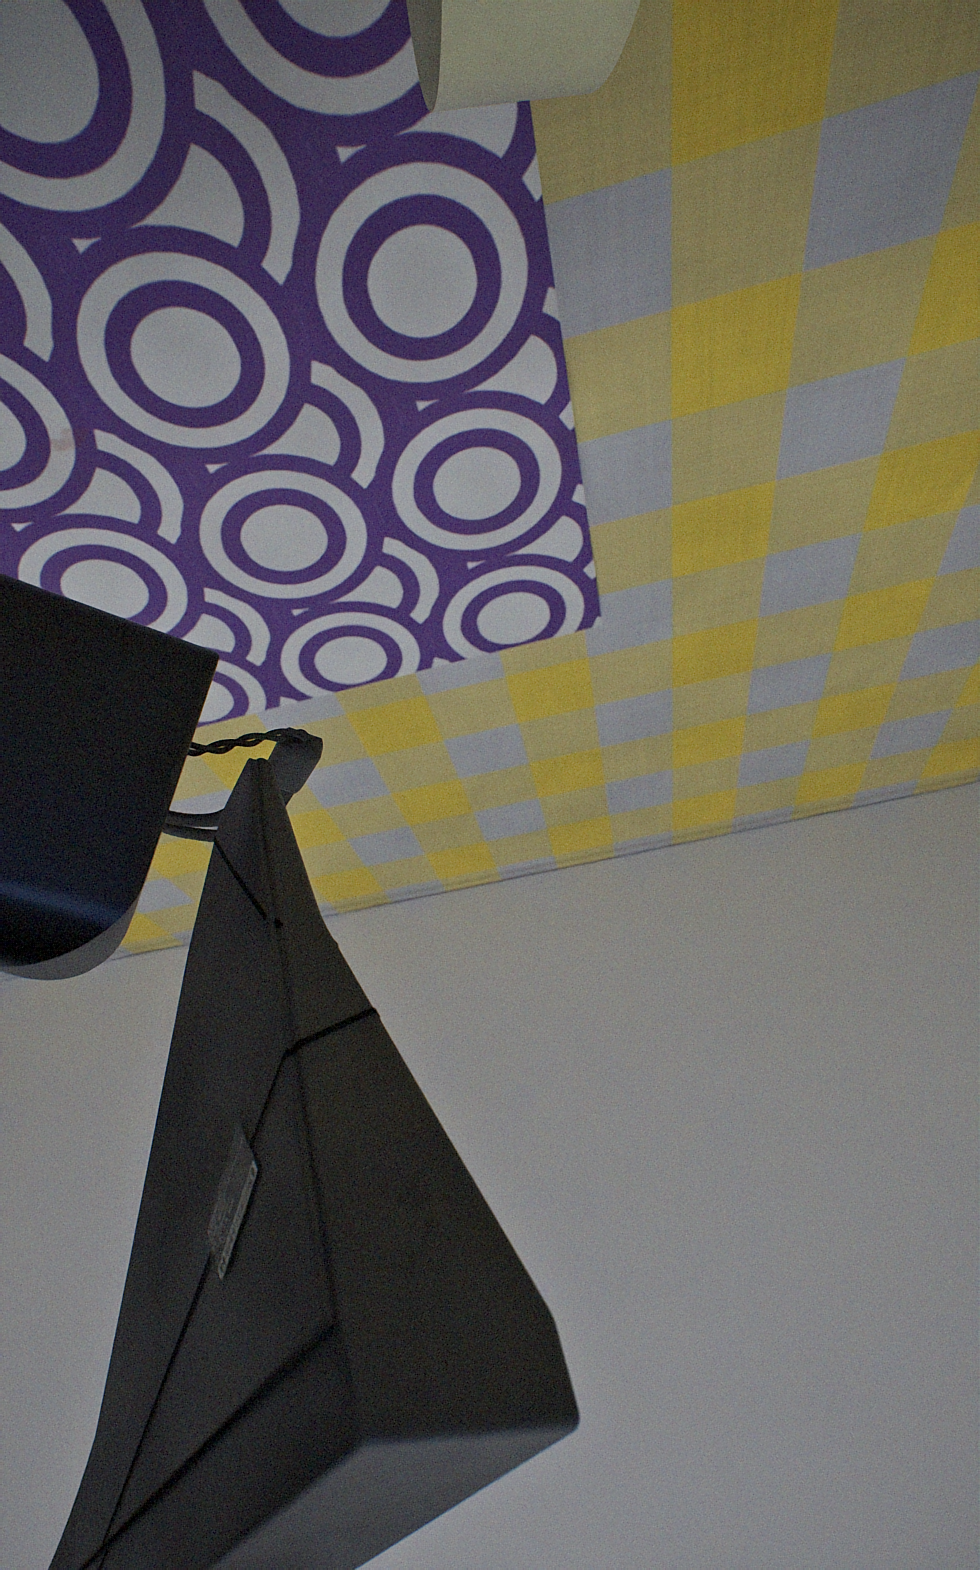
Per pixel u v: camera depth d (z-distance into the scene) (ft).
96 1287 1.619
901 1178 1.428
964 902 1.620
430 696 1.279
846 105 0.692
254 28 0.600
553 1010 1.690
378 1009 1.767
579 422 0.910
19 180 0.659
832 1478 1.266
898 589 1.200
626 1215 1.489
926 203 0.763
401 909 1.865
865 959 1.609
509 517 0.997
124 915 0.293
